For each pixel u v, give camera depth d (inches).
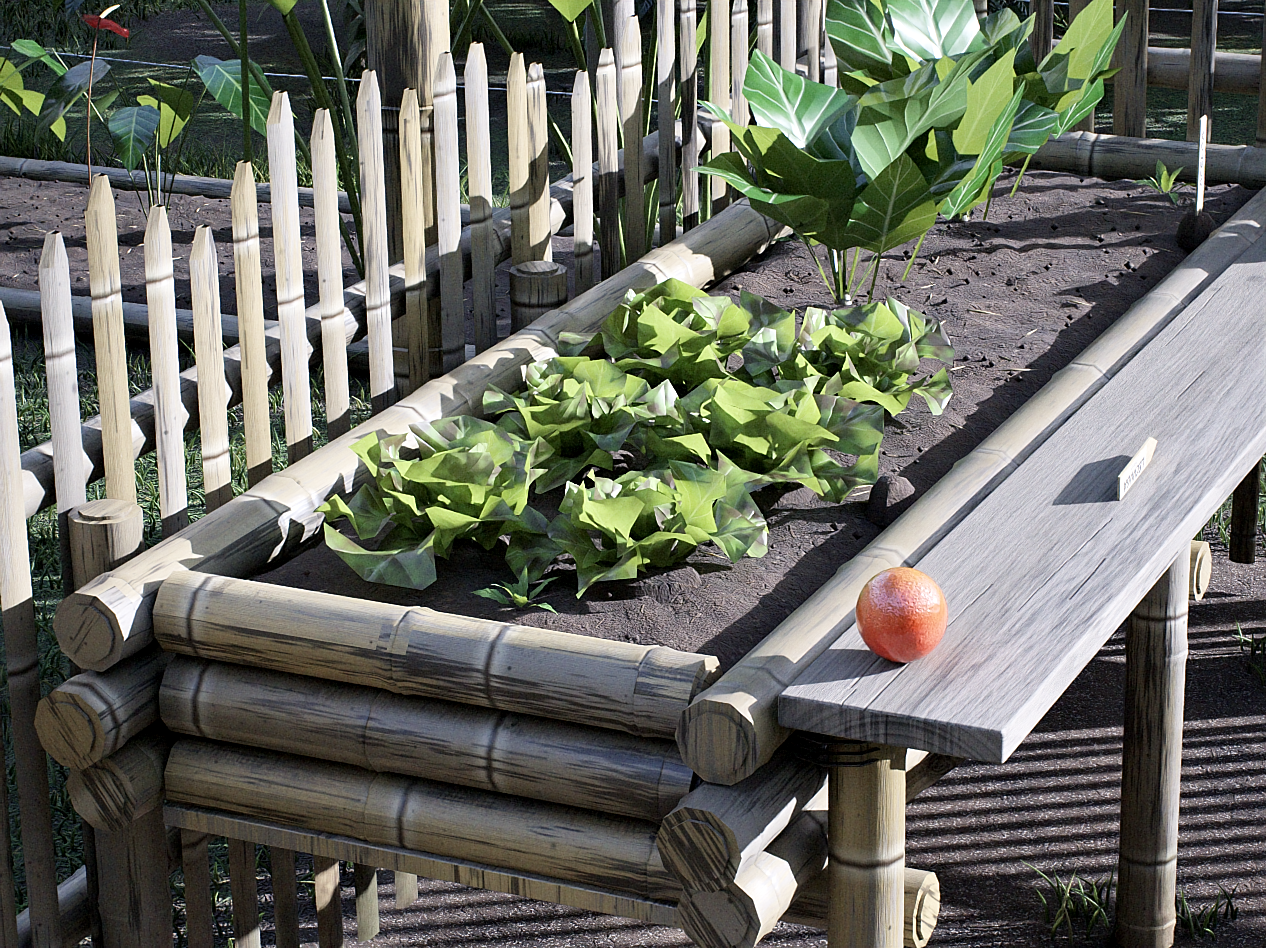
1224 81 179.69
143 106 250.19
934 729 99.97
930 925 111.28
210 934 131.39
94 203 117.18
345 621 109.78
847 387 130.15
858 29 164.50
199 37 346.73
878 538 116.52
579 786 107.16
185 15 358.69
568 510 115.66
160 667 114.76
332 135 132.09
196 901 130.15
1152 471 121.80
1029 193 168.52
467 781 109.52
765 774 104.59
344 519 123.84
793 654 105.87
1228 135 295.44
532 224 150.80
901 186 140.81
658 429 125.54
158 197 257.86
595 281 242.46
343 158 233.14
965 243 159.02
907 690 102.16
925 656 104.81
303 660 110.49
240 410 222.39
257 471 130.22
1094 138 174.69
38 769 118.35
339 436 135.97
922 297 149.82
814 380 123.94
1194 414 128.26
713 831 101.42
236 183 126.15
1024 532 115.71
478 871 109.93
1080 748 166.25
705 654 109.58
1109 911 148.79
